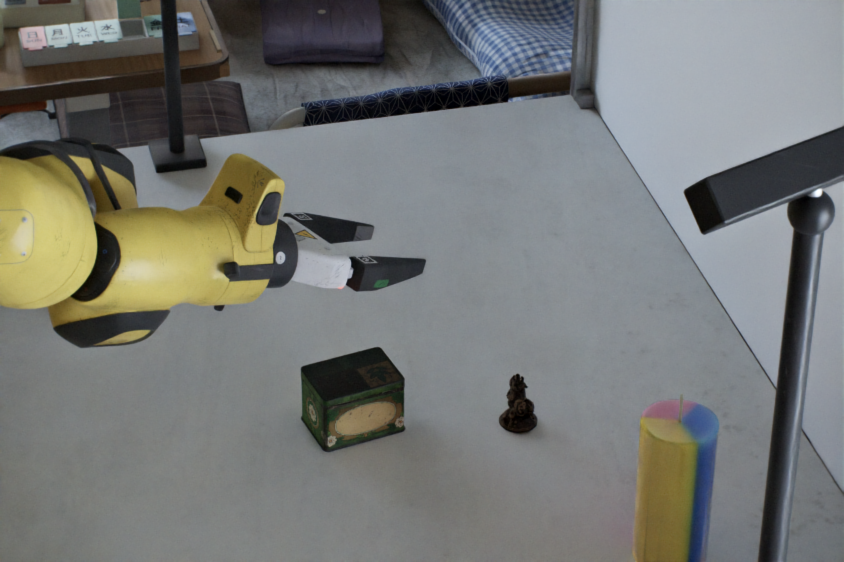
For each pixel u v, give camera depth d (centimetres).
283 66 395.4
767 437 230.0
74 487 222.7
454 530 217.7
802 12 217.0
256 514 219.5
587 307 249.0
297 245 209.8
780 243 230.3
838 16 208.9
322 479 224.0
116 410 233.1
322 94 387.4
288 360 240.5
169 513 219.5
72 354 241.2
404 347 242.6
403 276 215.8
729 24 236.3
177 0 334.1
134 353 241.4
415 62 396.8
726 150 242.0
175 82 268.5
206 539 216.4
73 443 228.5
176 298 200.3
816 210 134.4
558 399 235.1
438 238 260.4
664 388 236.8
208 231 201.7
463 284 252.6
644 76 265.3
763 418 232.6
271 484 223.3
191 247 199.3
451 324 246.2
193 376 238.1
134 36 324.2
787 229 228.0
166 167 271.7
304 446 228.3
